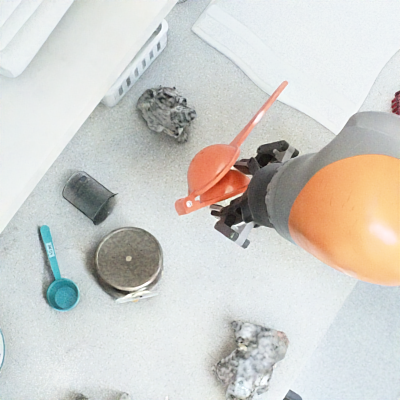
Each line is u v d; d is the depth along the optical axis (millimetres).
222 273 1209
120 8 844
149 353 1176
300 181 780
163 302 1197
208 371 1167
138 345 1179
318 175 747
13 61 791
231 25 1323
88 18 841
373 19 1325
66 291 1201
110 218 1235
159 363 1171
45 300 1200
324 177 738
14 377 1167
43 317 1192
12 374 1168
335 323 2103
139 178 1253
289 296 1198
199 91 1294
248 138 1270
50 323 1190
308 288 1201
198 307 1195
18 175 791
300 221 767
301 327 1184
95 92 816
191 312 1193
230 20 1326
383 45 1309
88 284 1206
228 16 1328
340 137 764
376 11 1329
